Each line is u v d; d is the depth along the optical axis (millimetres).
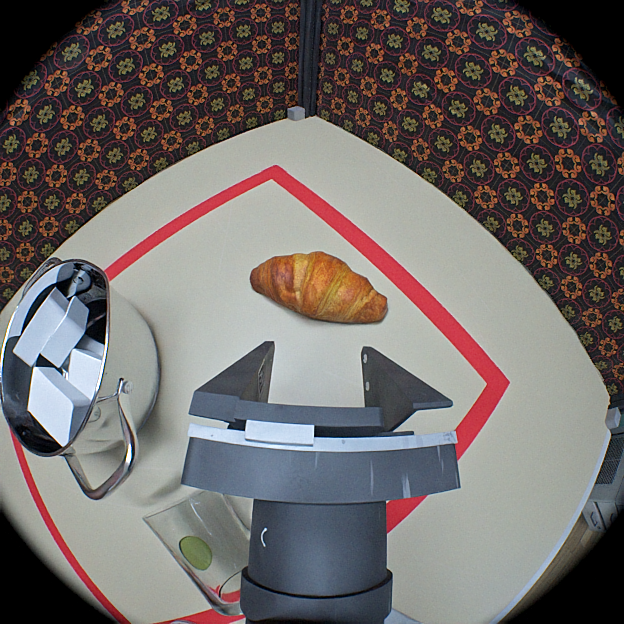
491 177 288
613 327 203
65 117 172
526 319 284
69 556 105
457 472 69
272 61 329
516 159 236
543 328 279
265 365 145
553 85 118
